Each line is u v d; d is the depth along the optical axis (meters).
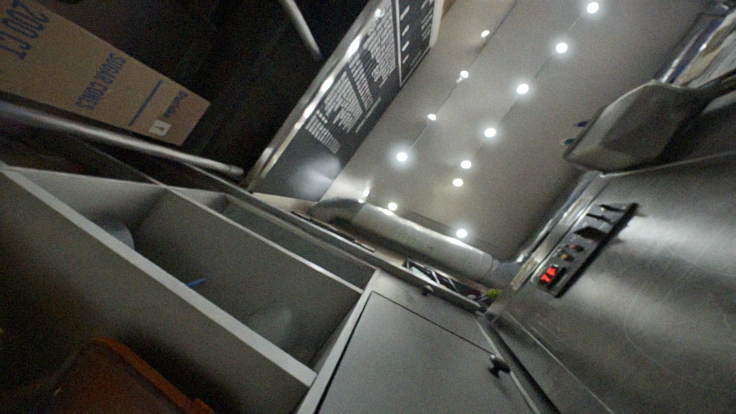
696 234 0.306
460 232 2.788
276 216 0.789
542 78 2.922
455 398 0.268
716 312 0.243
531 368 0.385
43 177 0.402
